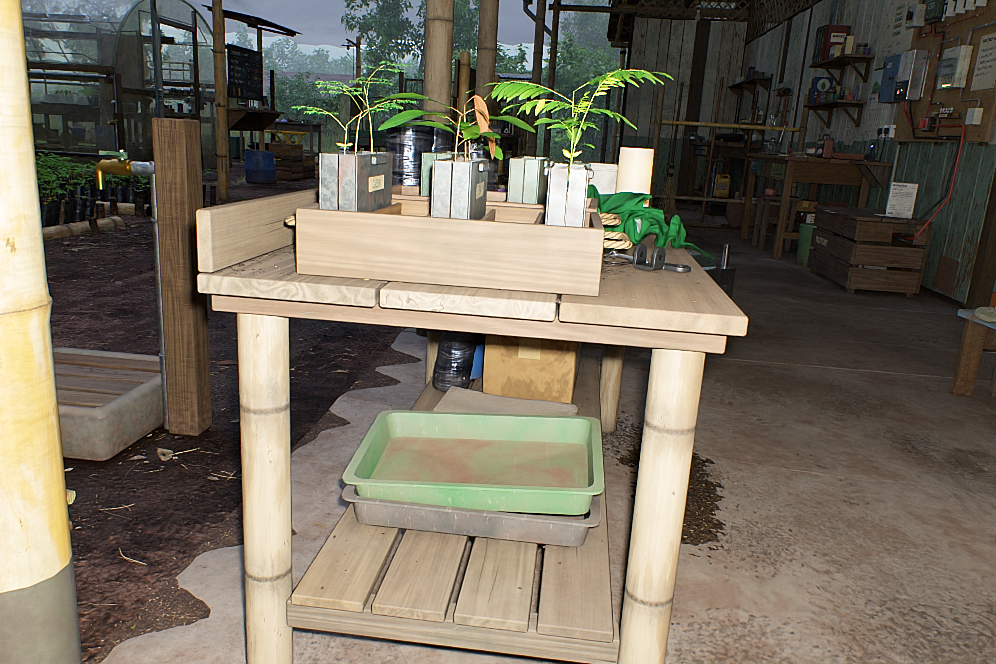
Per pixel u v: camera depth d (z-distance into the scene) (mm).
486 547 1099
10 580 745
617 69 23806
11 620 754
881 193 5335
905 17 5169
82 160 9812
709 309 808
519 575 1034
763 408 2390
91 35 12013
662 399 849
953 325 3776
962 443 2194
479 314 811
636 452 1986
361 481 1105
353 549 1073
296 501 1625
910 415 2408
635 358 2861
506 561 1066
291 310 865
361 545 1085
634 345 832
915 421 2355
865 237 4397
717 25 10511
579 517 1197
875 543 1595
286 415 928
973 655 1251
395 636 972
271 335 886
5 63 659
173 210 1785
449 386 1730
